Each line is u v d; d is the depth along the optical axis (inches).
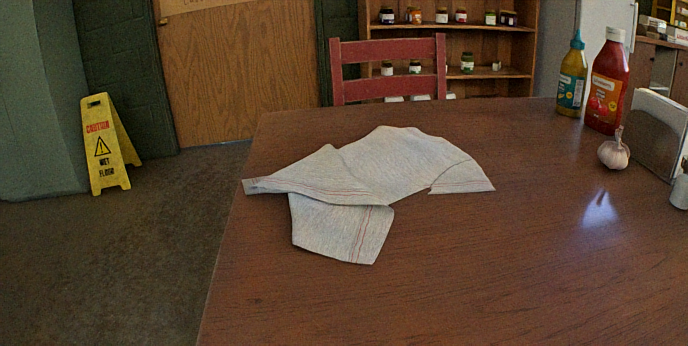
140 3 73.63
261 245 14.22
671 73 82.87
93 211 70.75
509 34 91.48
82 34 73.48
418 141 20.30
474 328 10.12
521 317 10.23
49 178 72.58
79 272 52.60
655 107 16.90
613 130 22.12
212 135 97.33
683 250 11.41
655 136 17.09
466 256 13.06
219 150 96.15
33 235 61.89
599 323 9.39
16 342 36.39
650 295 9.84
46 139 67.79
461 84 97.14
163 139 92.23
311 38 89.00
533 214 15.02
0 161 66.89
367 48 42.61
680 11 75.64
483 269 12.37
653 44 75.81
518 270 12.11
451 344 9.70
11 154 66.95
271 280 12.47
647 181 16.72
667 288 9.88
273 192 16.81
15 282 48.10
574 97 24.91
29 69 58.91
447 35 89.78
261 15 84.03
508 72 88.65
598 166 18.59
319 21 84.24
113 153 76.36
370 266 12.95
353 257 13.29
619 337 8.71
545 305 10.50
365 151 19.55
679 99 86.75
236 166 86.89
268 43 87.86
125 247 59.49
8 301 43.54
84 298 47.20
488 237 13.92
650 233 12.80
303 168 18.14
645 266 11.14
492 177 18.09
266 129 25.48
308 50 90.43
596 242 12.87
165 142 92.75
